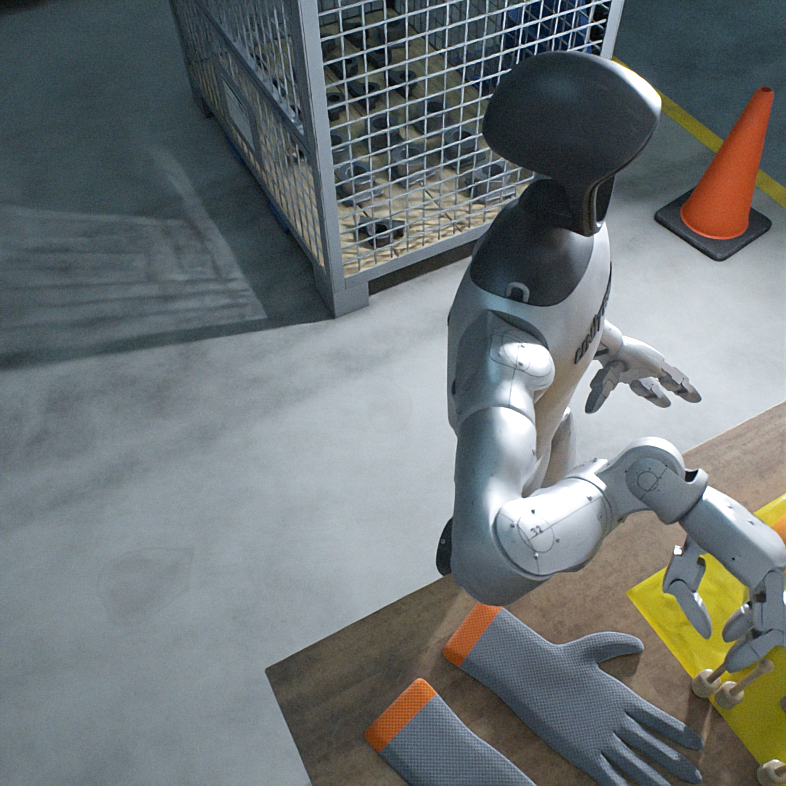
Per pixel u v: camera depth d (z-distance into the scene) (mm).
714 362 2100
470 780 699
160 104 2854
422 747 716
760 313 2202
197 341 2173
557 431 1143
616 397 2036
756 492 875
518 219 715
